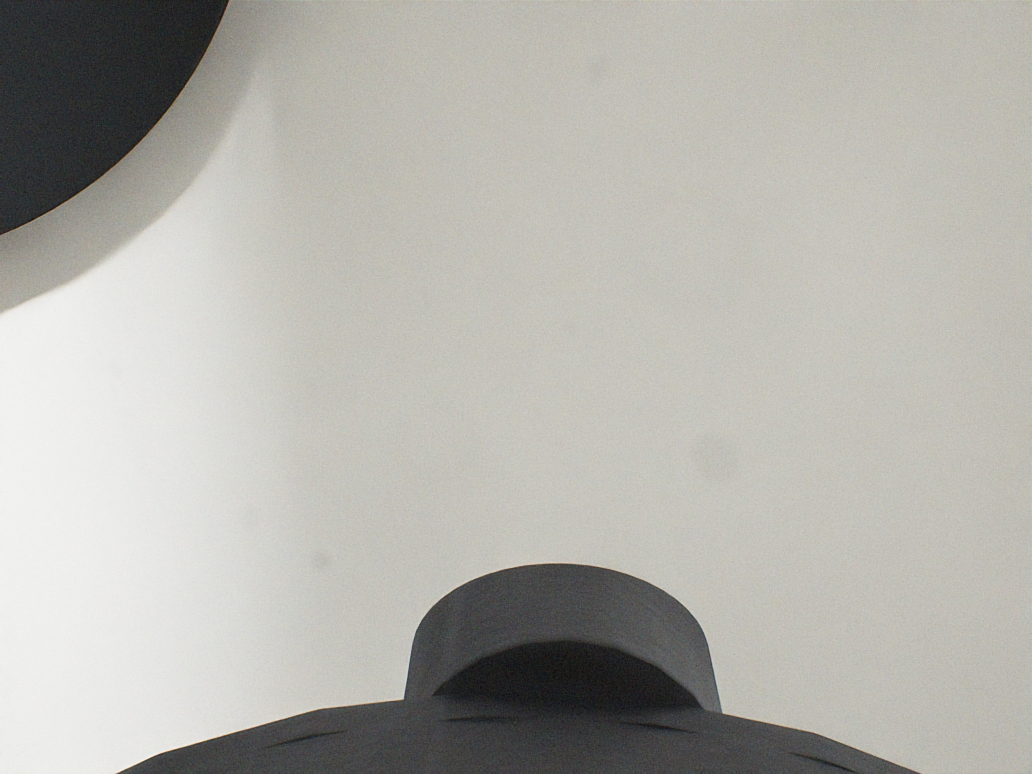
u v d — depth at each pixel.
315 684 0.272
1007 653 0.274
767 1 0.248
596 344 0.260
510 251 0.256
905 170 0.254
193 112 0.250
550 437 0.263
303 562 0.267
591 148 0.252
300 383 0.260
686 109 0.251
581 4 0.247
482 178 0.253
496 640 0.067
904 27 0.249
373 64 0.249
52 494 0.263
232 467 0.263
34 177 0.239
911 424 0.264
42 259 0.254
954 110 0.252
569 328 0.259
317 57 0.248
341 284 0.256
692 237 0.256
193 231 0.254
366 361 0.259
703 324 0.259
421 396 0.261
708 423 0.263
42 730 0.273
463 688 0.066
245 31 0.247
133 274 0.255
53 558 0.266
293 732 0.065
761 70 0.250
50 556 0.266
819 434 0.264
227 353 0.259
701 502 0.266
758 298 0.259
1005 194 0.256
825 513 0.267
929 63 0.251
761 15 0.248
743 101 0.251
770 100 0.251
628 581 0.072
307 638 0.270
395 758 0.061
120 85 0.236
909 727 0.277
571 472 0.265
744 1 0.248
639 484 0.265
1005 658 0.274
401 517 0.266
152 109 0.237
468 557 0.268
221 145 0.251
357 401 0.261
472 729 0.063
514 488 0.265
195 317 0.257
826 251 0.257
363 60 0.248
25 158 0.239
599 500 0.266
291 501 0.265
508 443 0.263
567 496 0.266
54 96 0.237
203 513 0.265
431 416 0.262
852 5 0.248
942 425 0.264
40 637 0.269
